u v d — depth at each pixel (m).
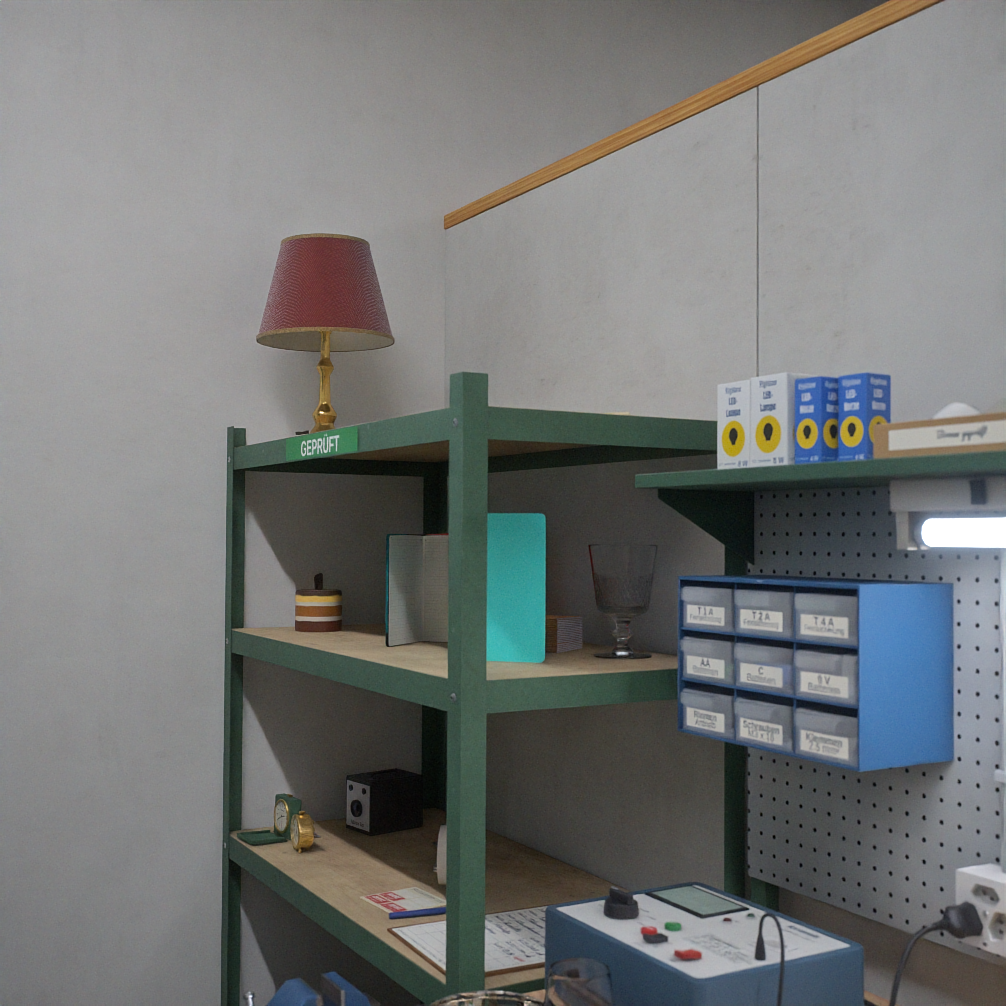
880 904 1.481
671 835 1.913
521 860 2.140
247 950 2.376
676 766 1.905
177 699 2.319
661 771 1.937
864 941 1.568
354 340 2.404
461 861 1.516
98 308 2.262
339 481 2.488
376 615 2.522
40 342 2.211
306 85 2.469
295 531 2.440
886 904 1.473
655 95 2.897
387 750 2.528
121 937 2.260
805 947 1.369
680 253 1.919
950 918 1.280
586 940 1.425
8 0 2.195
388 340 2.342
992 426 1.166
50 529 2.213
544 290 2.265
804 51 1.684
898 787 1.460
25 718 2.186
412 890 1.950
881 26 1.566
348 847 2.222
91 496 2.249
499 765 2.377
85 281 2.251
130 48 2.299
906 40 1.534
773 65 1.737
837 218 1.631
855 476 1.273
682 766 1.892
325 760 2.461
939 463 1.179
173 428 2.325
